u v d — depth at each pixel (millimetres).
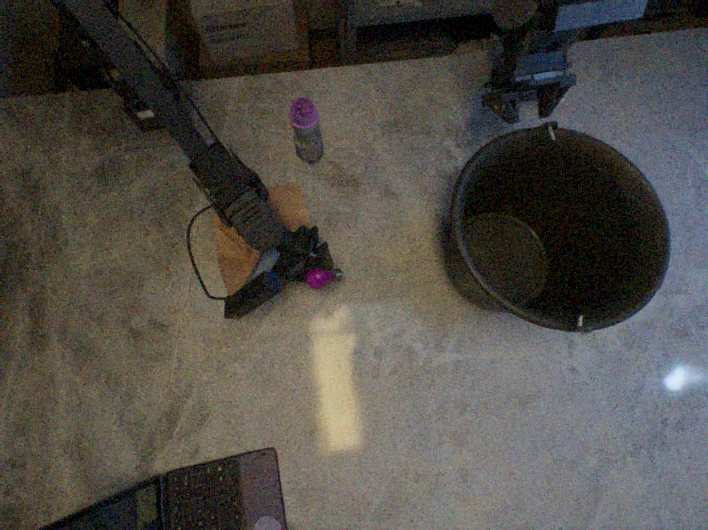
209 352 712
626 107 876
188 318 729
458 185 555
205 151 525
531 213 756
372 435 678
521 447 677
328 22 1913
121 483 652
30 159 815
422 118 860
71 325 722
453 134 850
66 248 763
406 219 792
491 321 737
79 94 861
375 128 851
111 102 857
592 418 692
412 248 775
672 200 814
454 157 834
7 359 704
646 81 896
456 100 874
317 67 1953
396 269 762
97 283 745
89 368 701
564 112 870
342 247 773
